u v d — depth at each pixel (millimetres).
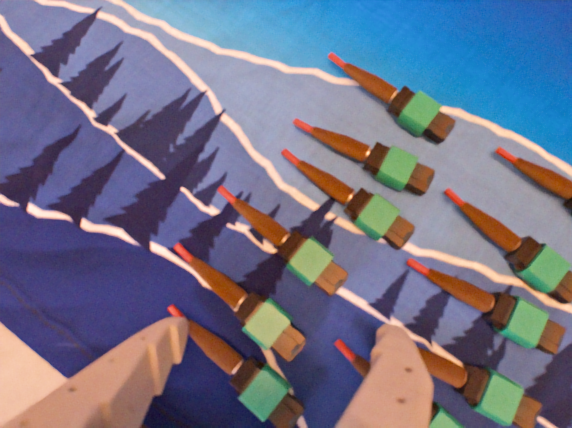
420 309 127
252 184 136
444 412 112
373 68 147
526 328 117
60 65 147
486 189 136
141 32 150
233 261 130
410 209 134
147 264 130
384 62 147
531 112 143
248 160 138
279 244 125
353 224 133
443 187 136
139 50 149
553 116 142
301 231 133
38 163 138
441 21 152
